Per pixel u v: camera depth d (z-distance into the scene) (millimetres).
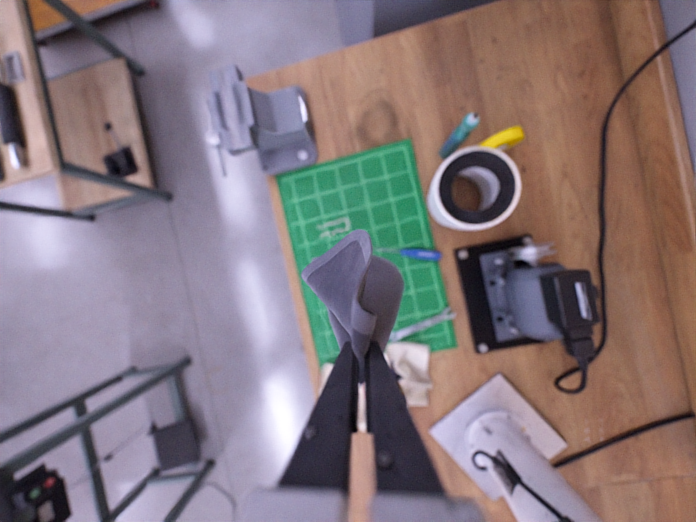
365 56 539
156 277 1583
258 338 1528
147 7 1532
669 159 447
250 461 1559
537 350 523
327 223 555
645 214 494
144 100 1553
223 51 1493
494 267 511
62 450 1693
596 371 512
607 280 505
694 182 432
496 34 511
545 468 398
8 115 909
